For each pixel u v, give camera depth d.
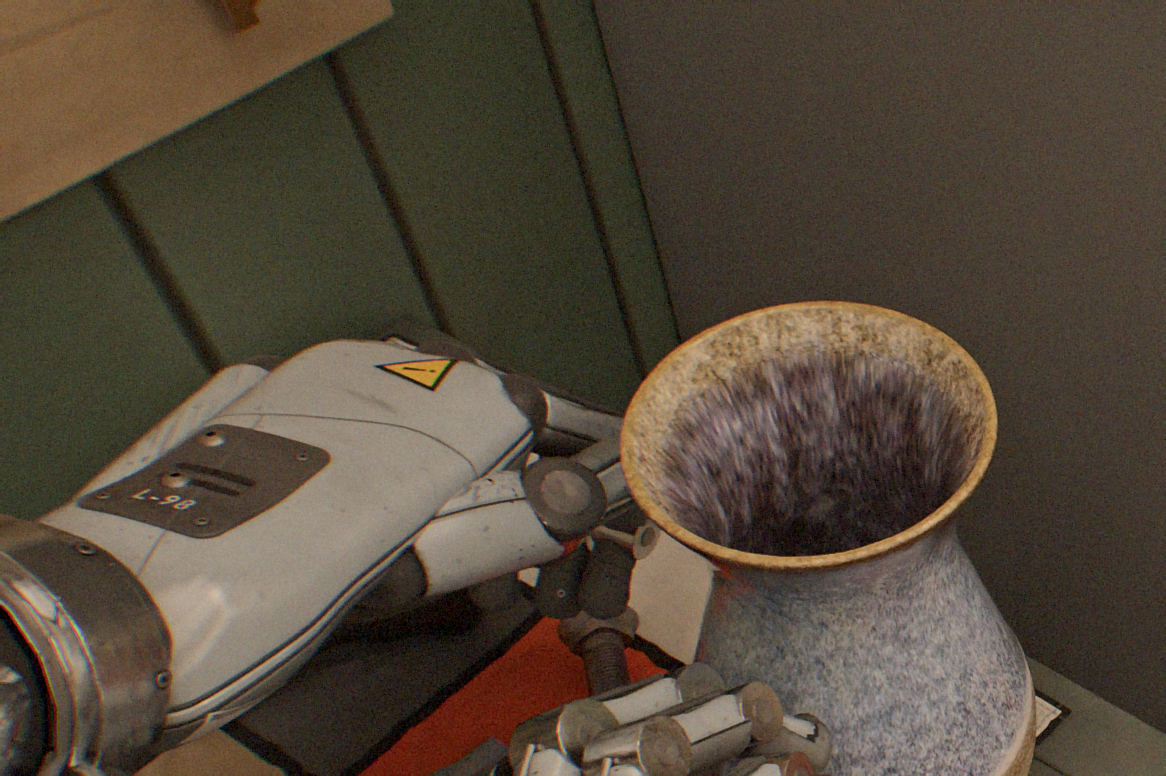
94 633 0.323
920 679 0.442
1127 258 0.630
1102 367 0.682
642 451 0.404
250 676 0.358
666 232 0.809
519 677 0.574
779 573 0.380
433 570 0.402
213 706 0.353
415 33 0.658
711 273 0.811
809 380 0.442
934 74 0.625
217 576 0.353
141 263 0.605
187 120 0.573
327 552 0.373
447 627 0.580
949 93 0.627
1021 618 0.859
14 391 0.588
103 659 0.324
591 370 0.829
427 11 0.658
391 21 0.646
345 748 0.555
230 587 0.354
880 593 0.409
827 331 0.437
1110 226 0.624
